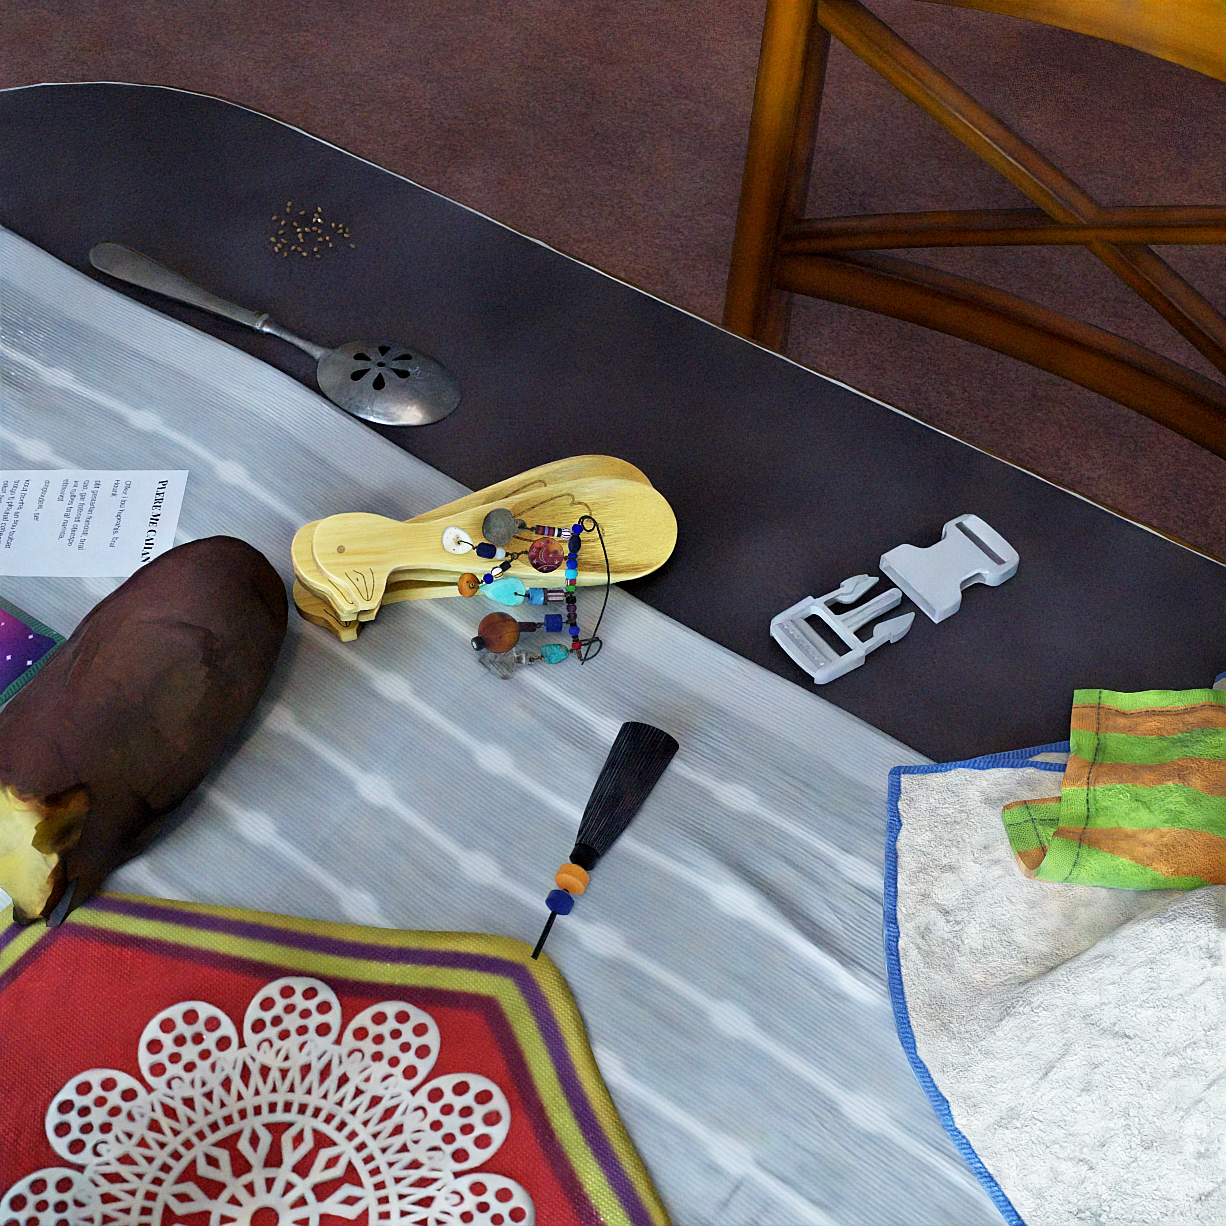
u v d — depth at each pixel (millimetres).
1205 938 516
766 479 719
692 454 728
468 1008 570
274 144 864
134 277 792
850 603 673
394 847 609
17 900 581
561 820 616
